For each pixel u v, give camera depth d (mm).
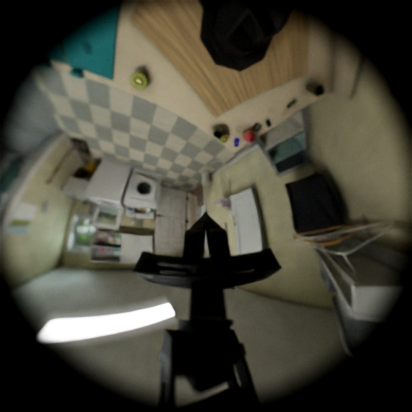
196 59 112
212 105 261
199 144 1368
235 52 80
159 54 88
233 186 1625
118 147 1123
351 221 249
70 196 923
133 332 270
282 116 266
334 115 150
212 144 1377
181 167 1910
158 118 870
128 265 1486
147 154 1431
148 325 379
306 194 508
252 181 1326
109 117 643
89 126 612
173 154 1530
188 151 1499
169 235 2309
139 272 57
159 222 2255
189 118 319
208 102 249
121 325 271
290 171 832
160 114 825
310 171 679
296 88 142
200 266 73
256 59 95
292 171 819
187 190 3041
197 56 104
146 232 2049
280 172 920
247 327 382
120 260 1267
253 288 891
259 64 108
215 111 285
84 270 791
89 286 541
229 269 84
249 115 297
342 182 289
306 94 145
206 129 379
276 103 221
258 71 128
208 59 113
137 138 1077
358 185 168
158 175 1960
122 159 1399
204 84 186
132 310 494
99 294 509
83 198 1156
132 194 1447
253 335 295
